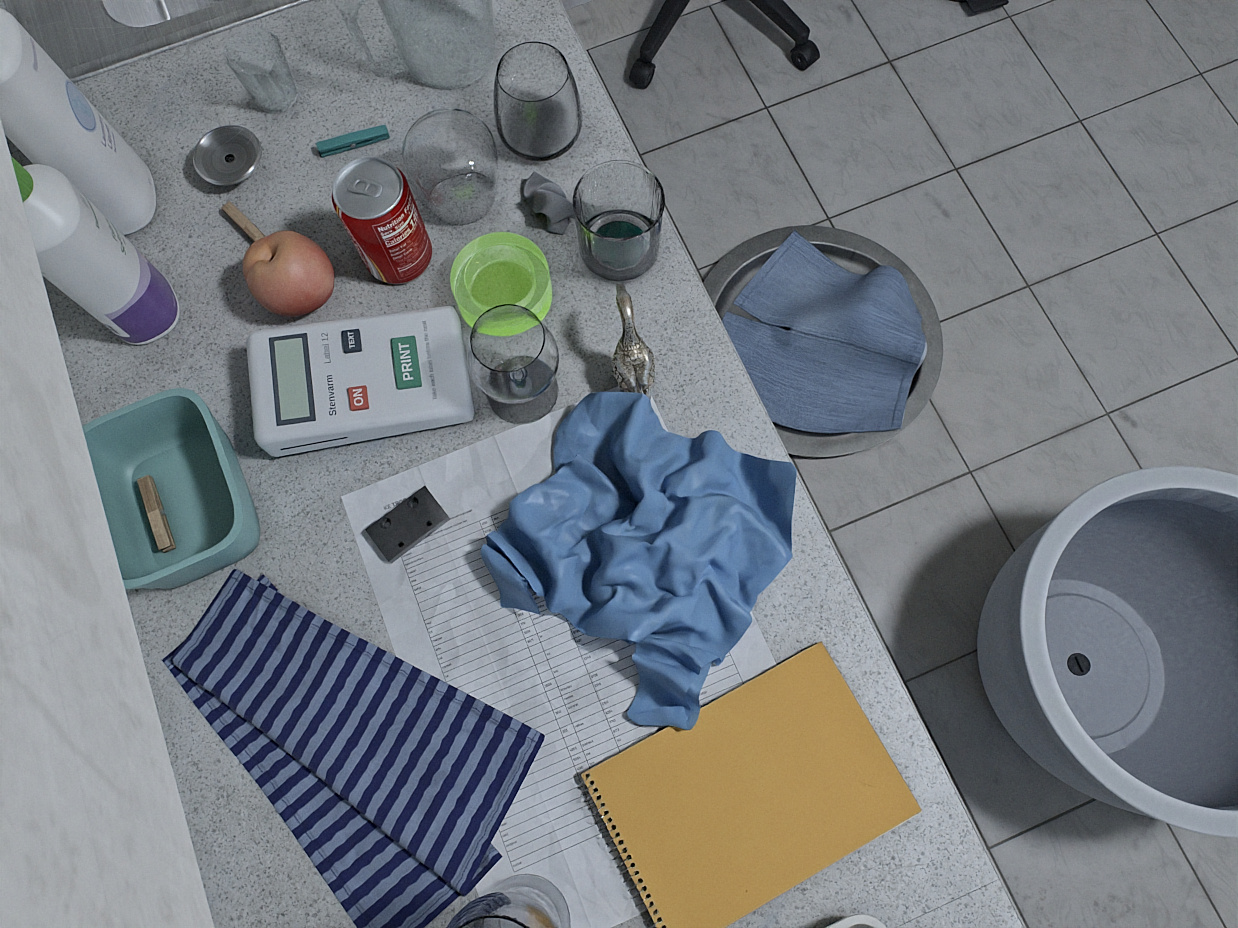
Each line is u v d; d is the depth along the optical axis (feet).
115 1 3.446
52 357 0.607
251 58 3.189
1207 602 5.117
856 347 5.734
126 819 0.477
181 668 2.562
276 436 2.611
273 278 2.669
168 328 2.868
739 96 6.594
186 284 2.942
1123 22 6.699
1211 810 3.954
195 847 2.455
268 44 3.204
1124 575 5.394
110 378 2.854
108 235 2.511
